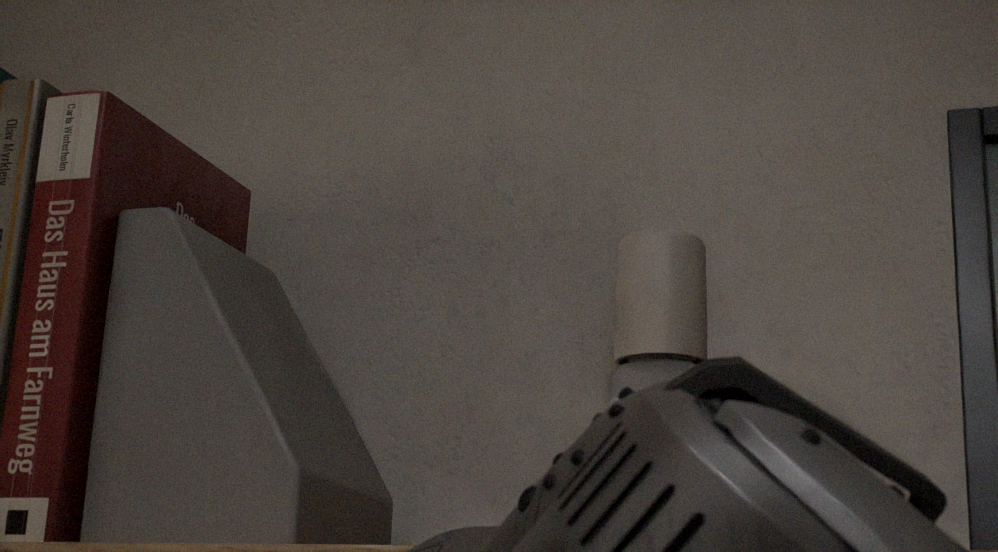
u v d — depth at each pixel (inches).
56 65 29.71
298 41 28.10
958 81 23.97
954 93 23.93
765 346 23.67
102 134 21.07
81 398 20.20
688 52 25.57
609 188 25.28
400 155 26.71
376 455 25.16
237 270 22.03
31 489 19.62
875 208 23.78
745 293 24.02
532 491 10.67
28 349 20.28
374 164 26.82
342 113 27.34
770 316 23.79
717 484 7.59
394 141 26.83
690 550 7.55
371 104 27.21
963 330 21.63
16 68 30.00
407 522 24.65
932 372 22.76
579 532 8.01
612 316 24.60
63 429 19.83
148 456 19.76
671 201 24.87
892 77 24.32
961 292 21.90
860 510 7.60
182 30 29.01
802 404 9.43
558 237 25.31
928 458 22.41
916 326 23.04
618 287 19.34
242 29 28.58
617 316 19.24
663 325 18.71
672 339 18.66
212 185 24.14
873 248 23.60
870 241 23.65
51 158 21.09
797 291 23.77
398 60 27.30
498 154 26.12
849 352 23.24
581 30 26.33
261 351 20.65
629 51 25.92
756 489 7.57
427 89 26.94
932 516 9.35
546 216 25.49
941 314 22.97
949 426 22.45
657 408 8.19
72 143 21.05
